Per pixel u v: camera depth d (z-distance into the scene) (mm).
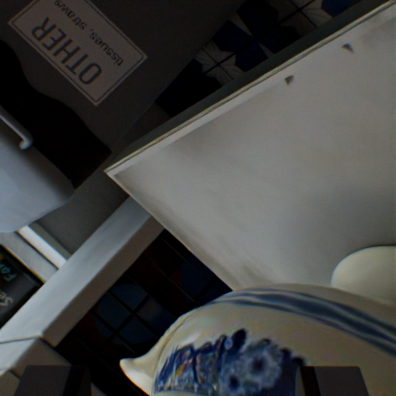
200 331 415
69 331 1342
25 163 1305
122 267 1389
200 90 1917
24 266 1801
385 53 356
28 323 1458
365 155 414
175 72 1452
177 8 1463
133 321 1518
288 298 398
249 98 435
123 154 587
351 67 374
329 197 458
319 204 469
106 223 1695
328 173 443
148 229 1417
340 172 436
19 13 1347
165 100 1881
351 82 381
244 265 578
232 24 1711
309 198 470
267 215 511
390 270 447
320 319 378
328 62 381
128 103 1391
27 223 1517
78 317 1349
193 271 1585
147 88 1412
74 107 1352
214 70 1860
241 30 1708
